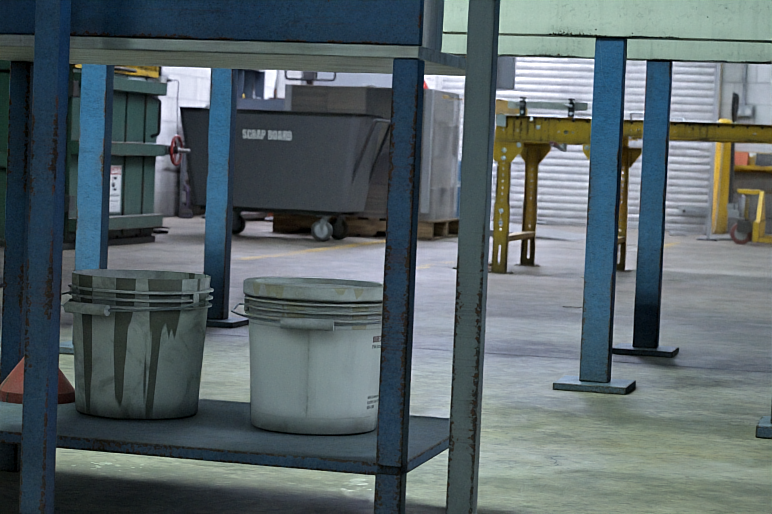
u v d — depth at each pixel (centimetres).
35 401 288.1
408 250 289.2
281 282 332.7
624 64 531.7
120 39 299.5
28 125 359.7
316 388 315.3
